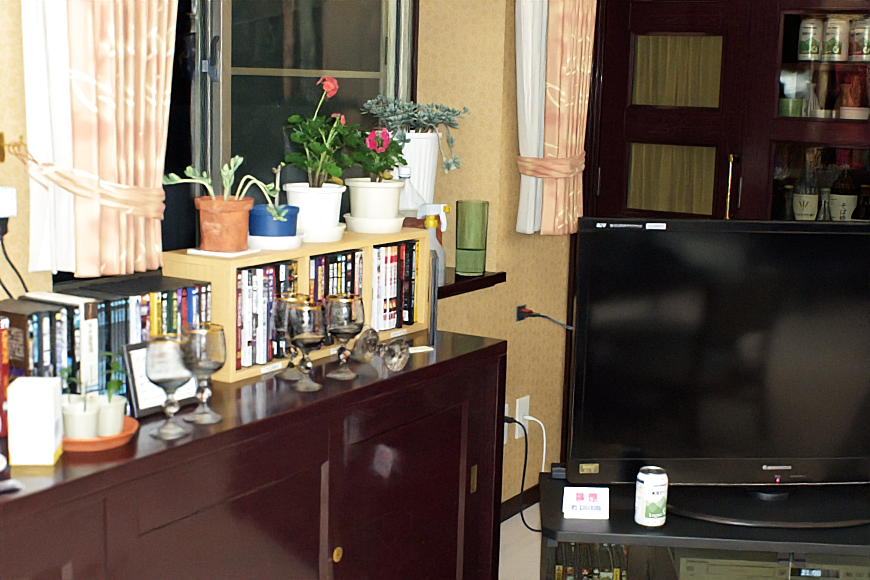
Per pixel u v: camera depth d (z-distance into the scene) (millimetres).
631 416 2840
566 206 3629
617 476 2855
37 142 2196
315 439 2335
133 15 2145
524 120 3591
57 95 2197
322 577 2412
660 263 2791
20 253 2229
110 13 2107
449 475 2843
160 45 2220
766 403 2870
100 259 2168
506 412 3819
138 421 2146
